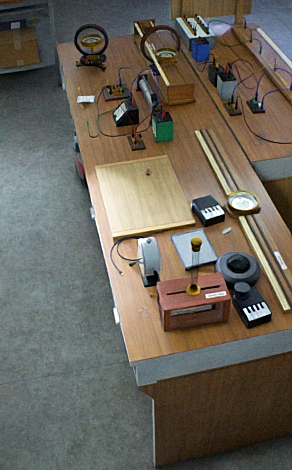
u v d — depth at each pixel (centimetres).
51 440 229.0
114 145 240.4
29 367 255.4
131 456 223.3
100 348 262.3
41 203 337.9
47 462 221.9
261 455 221.3
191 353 166.8
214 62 271.5
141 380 171.2
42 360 258.1
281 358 180.9
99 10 551.0
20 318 276.0
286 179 241.0
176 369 171.1
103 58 289.4
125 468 219.6
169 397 182.1
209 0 318.0
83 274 296.0
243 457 221.1
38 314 277.6
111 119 255.3
